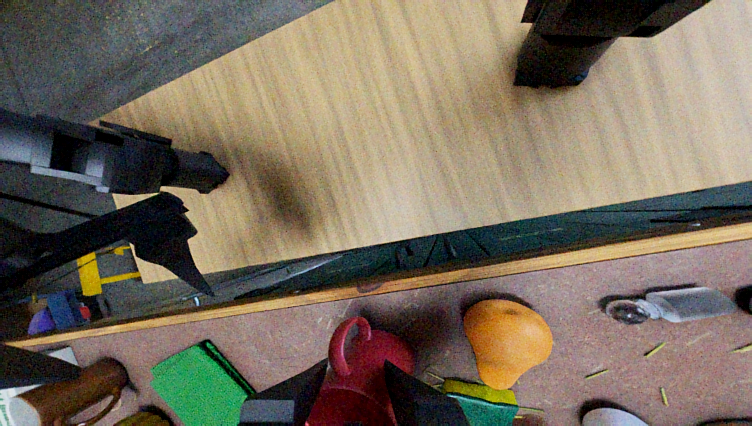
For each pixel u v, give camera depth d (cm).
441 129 24.9
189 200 34.9
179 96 33.5
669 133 20.2
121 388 40.0
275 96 29.6
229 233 33.5
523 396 24.5
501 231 62.8
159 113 34.8
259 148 30.9
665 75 19.9
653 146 20.5
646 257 20.7
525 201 23.5
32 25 175.2
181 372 36.0
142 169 22.5
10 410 34.4
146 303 172.2
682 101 19.7
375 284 27.6
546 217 71.4
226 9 131.3
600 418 21.0
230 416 34.1
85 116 169.8
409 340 27.2
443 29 23.9
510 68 22.7
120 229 13.1
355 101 27.0
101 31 157.6
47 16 170.0
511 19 22.3
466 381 25.9
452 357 26.1
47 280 202.2
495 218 24.3
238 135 31.6
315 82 28.0
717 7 18.7
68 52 167.9
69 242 12.3
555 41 16.8
